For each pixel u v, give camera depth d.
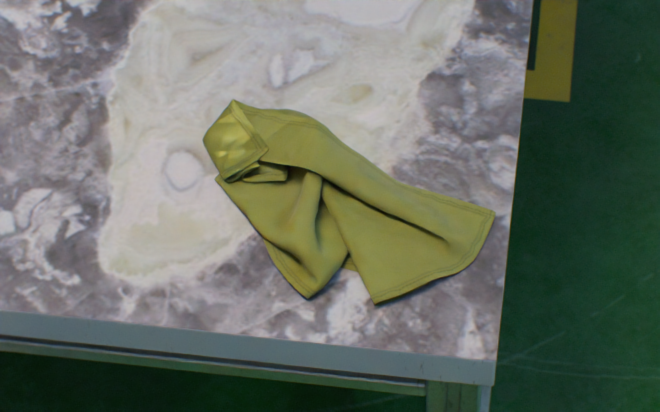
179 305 1.195
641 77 2.301
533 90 2.293
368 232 1.213
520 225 2.156
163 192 1.257
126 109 1.307
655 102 2.273
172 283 1.207
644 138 2.236
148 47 1.346
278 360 1.198
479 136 1.280
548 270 2.113
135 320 1.188
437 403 1.232
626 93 2.285
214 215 1.242
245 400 2.013
